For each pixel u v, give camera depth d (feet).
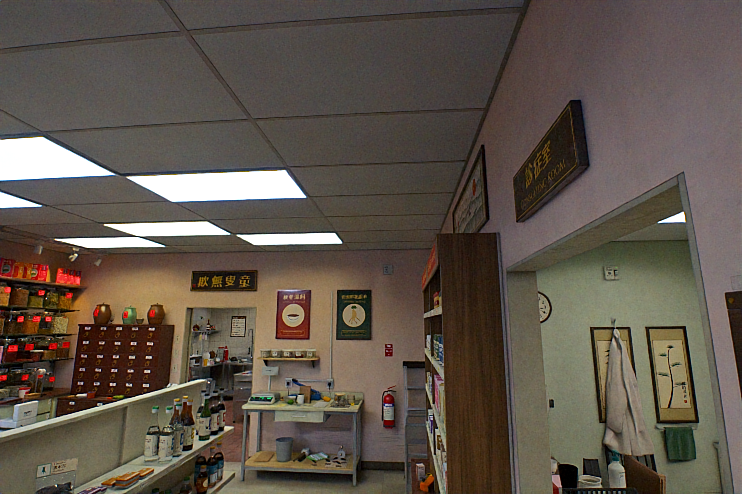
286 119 6.320
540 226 3.834
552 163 3.283
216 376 31.715
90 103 5.803
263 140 7.071
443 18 4.205
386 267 17.312
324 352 16.899
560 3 3.204
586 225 2.852
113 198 10.337
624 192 2.348
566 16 3.097
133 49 4.652
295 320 17.278
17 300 15.254
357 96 5.693
